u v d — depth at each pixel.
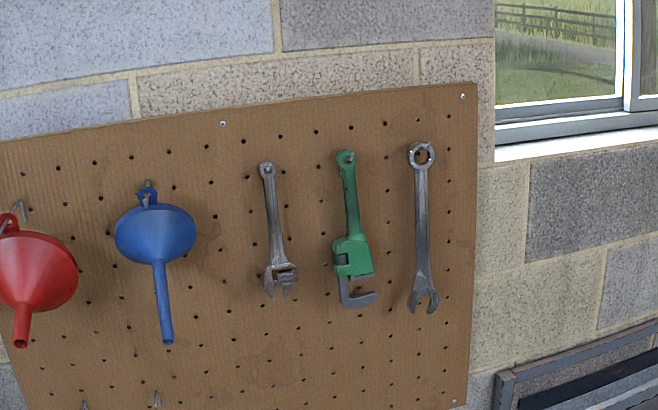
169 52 0.780
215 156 0.813
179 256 0.802
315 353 0.954
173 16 0.766
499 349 1.098
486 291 1.044
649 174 1.074
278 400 0.965
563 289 1.097
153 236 0.747
